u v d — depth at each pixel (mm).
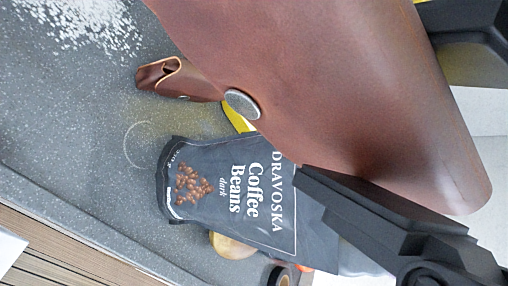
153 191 331
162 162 328
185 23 80
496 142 637
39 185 227
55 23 249
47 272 1013
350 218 65
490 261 59
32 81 235
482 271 54
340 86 67
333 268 225
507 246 511
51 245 1024
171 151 330
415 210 69
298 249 245
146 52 324
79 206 265
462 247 56
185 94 337
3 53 220
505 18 51
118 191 296
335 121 81
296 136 101
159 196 330
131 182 308
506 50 56
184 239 369
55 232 1034
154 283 1378
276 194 252
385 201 68
